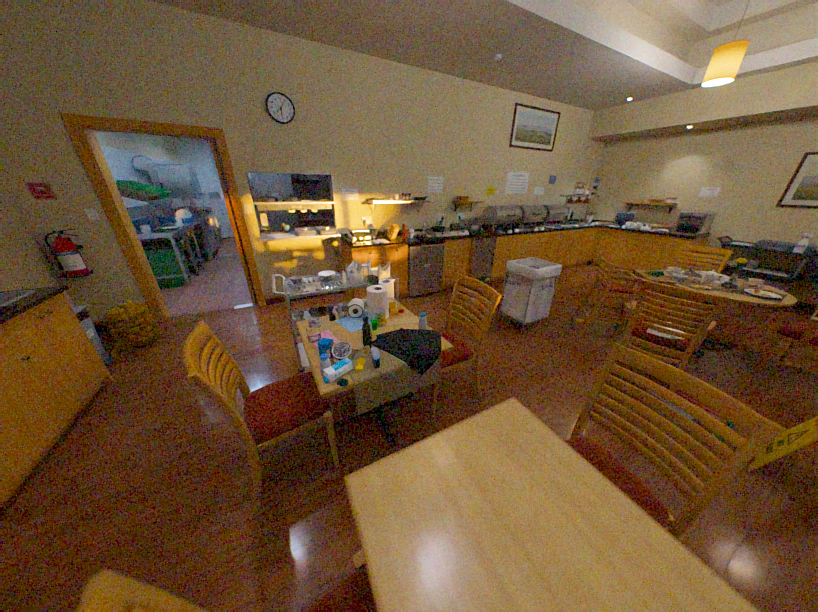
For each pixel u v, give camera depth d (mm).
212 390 1026
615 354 1201
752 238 4224
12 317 1494
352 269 2316
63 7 2123
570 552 690
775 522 1368
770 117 3738
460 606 598
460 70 3565
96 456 1630
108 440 1732
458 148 4205
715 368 2552
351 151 3495
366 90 3320
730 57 2611
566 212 5190
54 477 1511
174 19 2407
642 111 4627
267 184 5169
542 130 4851
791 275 3798
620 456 1692
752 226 4203
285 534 1285
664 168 5013
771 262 4100
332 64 3065
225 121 2817
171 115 2617
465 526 739
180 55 2502
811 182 3674
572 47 2932
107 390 2144
